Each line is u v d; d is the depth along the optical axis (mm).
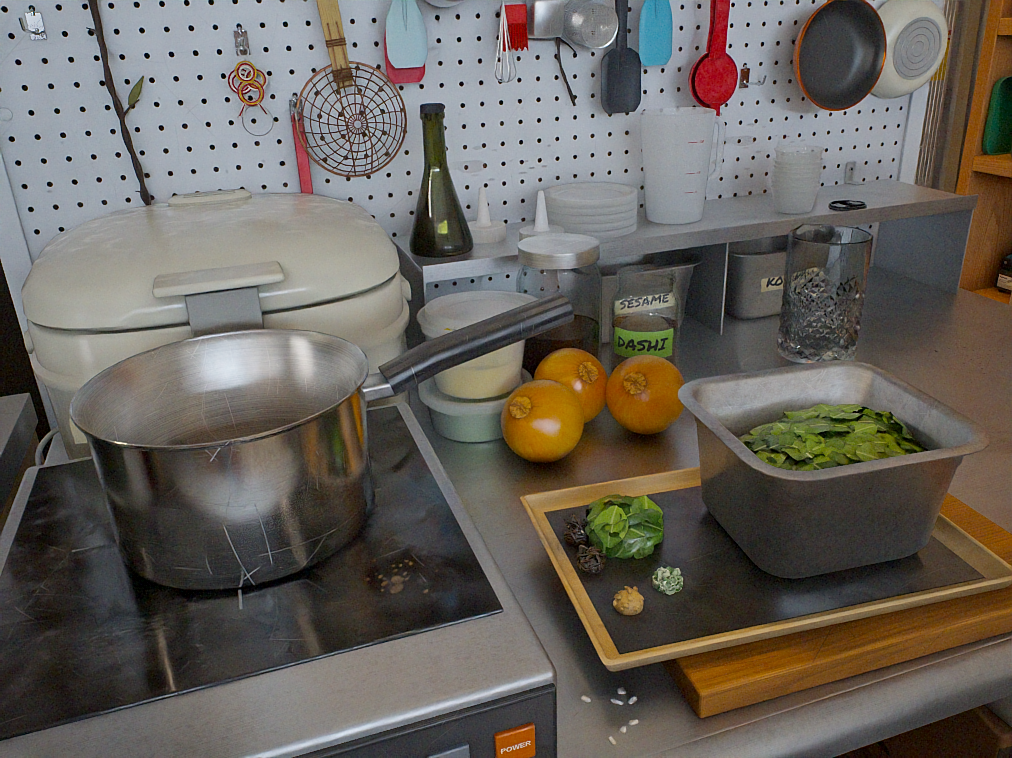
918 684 522
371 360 753
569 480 762
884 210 1086
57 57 880
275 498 485
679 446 812
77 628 475
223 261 691
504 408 782
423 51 947
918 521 570
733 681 499
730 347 1041
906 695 517
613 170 1135
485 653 447
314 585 503
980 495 713
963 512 652
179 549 487
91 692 429
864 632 533
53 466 653
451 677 432
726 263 1041
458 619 470
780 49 1148
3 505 831
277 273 662
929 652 540
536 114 1071
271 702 421
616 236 1021
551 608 600
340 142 1006
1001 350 999
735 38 1120
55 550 547
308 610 482
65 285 665
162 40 905
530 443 759
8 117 885
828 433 593
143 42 900
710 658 517
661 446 814
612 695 522
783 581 576
